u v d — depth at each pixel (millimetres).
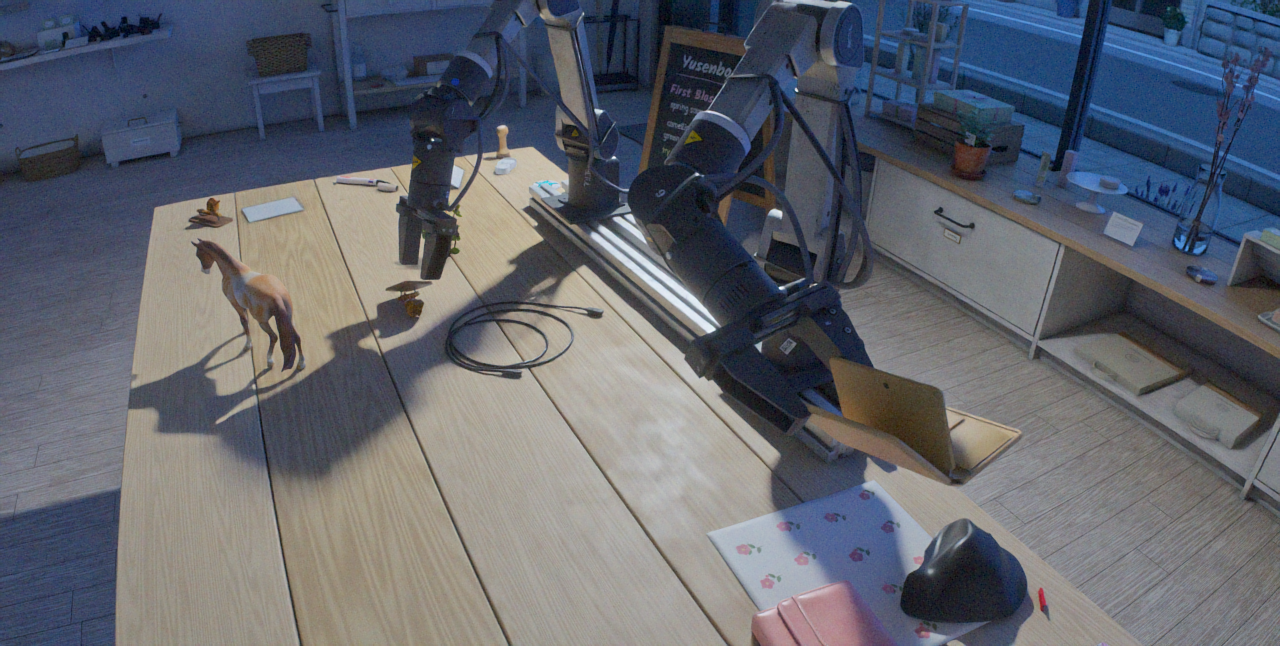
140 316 1117
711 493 837
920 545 774
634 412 959
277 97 4587
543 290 1225
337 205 1513
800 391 934
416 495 816
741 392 606
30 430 1985
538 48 5243
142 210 3421
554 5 1114
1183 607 1590
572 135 1340
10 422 2008
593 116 1269
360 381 994
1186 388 2239
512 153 1811
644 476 858
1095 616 689
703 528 791
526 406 961
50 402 2107
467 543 760
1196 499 1909
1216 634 1515
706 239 648
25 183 3799
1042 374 2434
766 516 808
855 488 848
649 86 5550
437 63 4773
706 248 645
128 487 794
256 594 685
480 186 1618
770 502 827
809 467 878
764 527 794
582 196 1378
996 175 2747
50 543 1630
